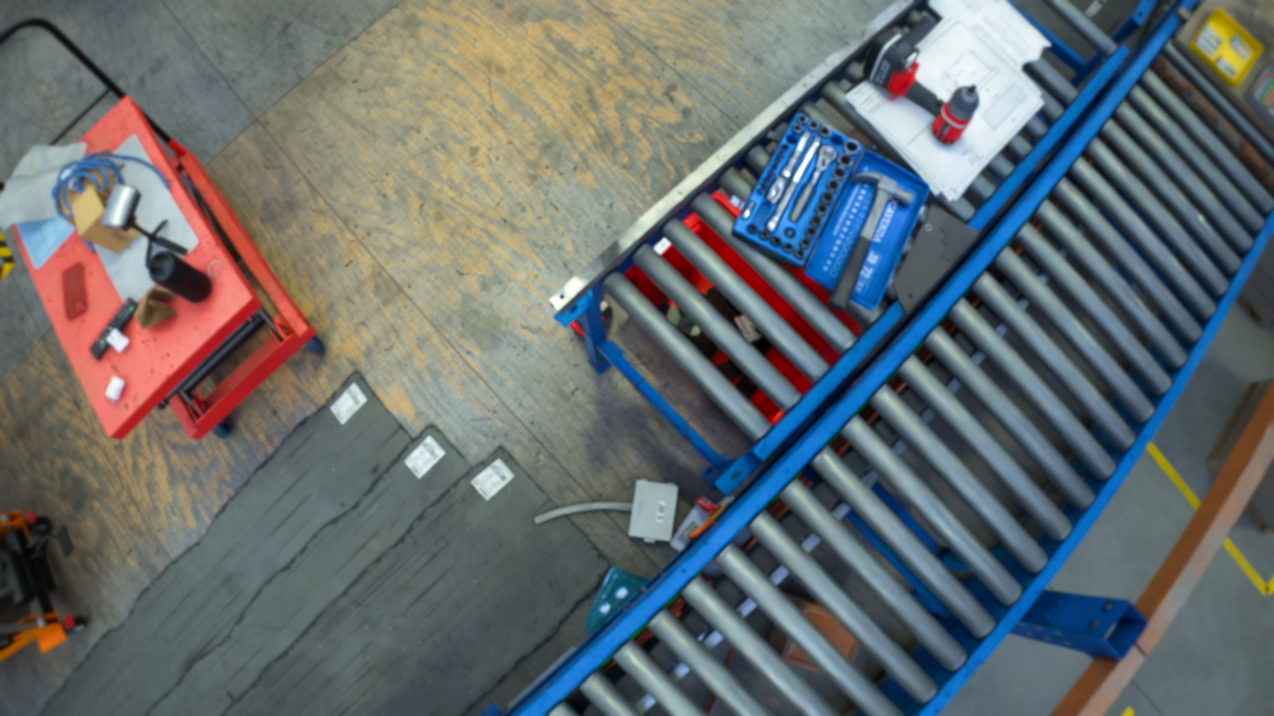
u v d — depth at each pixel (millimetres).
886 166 1493
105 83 1743
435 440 2165
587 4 2512
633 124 2398
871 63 1460
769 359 2216
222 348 1823
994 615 1285
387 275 2287
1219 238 1410
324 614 2045
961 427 1326
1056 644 1316
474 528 2106
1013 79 1531
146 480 2140
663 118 2402
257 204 2350
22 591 1800
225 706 1976
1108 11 2543
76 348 1592
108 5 2591
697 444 1831
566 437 2172
